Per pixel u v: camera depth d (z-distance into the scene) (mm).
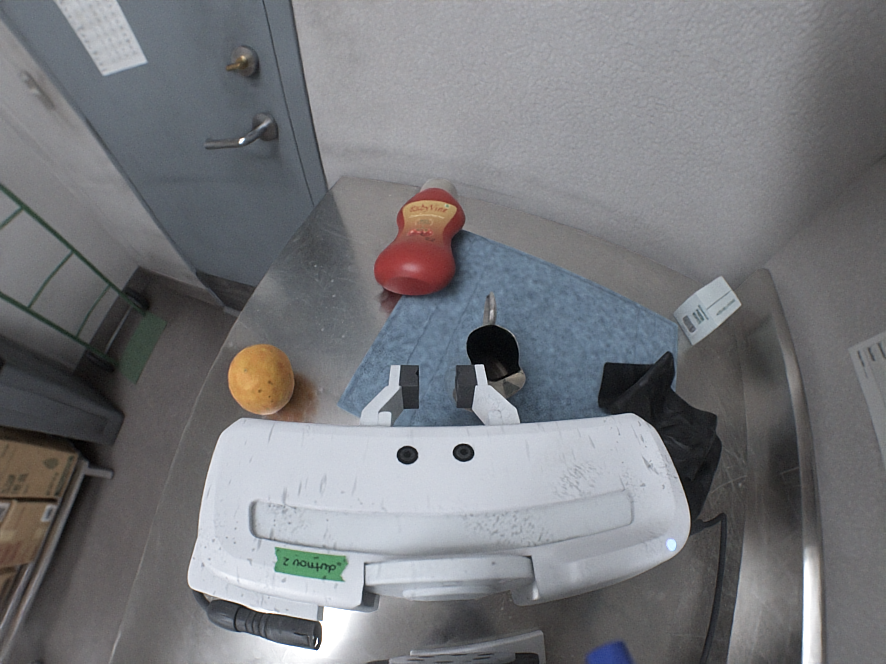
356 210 440
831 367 213
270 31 272
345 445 116
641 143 320
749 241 351
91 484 859
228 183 592
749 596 190
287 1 230
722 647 177
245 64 302
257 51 299
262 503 94
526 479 108
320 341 341
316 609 74
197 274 1123
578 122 333
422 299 368
